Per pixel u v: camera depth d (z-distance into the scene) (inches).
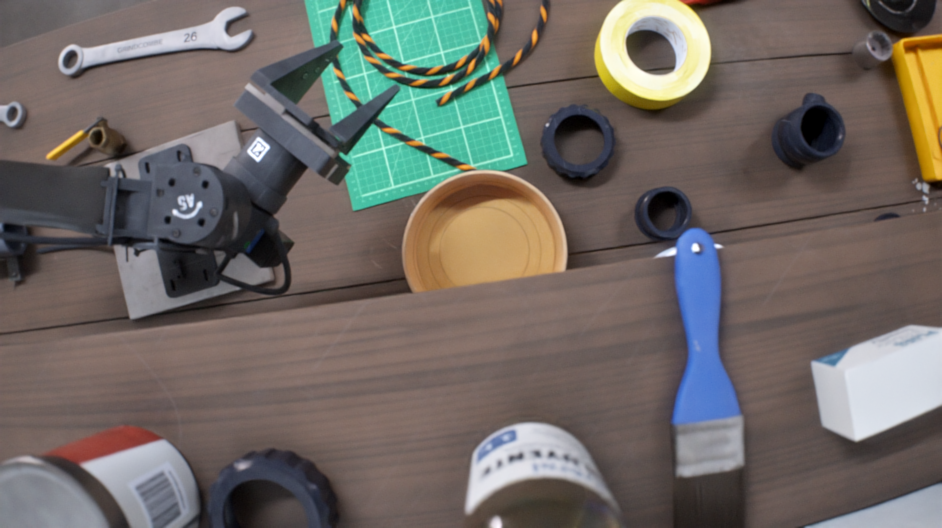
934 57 32.66
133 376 17.69
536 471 12.05
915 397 15.63
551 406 17.67
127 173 31.98
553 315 17.76
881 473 17.58
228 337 17.74
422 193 32.49
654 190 30.92
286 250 25.95
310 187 32.50
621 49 30.81
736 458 16.96
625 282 17.79
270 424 17.65
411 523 17.56
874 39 31.80
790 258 17.81
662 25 31.72
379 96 23.04
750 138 32.59
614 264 17.82
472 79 32.57
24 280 32.34
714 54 32.74
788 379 17.69
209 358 17.71
